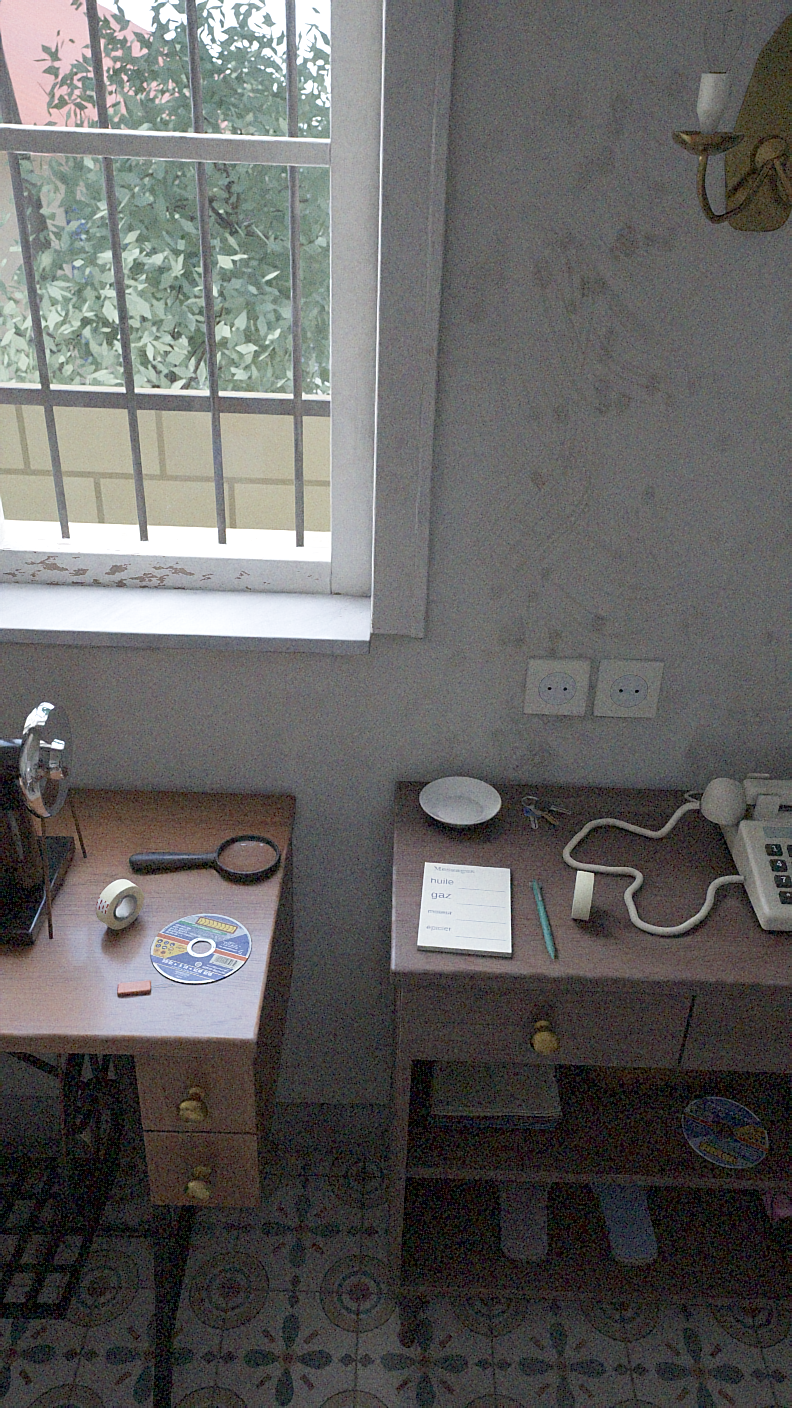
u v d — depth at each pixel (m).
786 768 1.512
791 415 1.266
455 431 1.279
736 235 1.171
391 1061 1.813
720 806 1.350
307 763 1.516
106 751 1.509
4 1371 1.590
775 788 1.351
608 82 1.101
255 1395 1.569
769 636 1.410
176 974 1.209
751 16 1.074
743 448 1.286
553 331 1.221
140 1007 1.168
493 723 1.480
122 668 1.443
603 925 1.259
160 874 1.360
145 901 1.315
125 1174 1.867
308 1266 1.735
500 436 1.281
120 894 1.249
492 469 1.301
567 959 1.209
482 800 1.449
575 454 1.291
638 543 1.347
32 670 1.446
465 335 1.224
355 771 1.522
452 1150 1.444
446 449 1.289
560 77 1.099
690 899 1.305
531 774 1.521
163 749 1.507
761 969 1.206
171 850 1.402
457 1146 1.449
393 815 1.560
